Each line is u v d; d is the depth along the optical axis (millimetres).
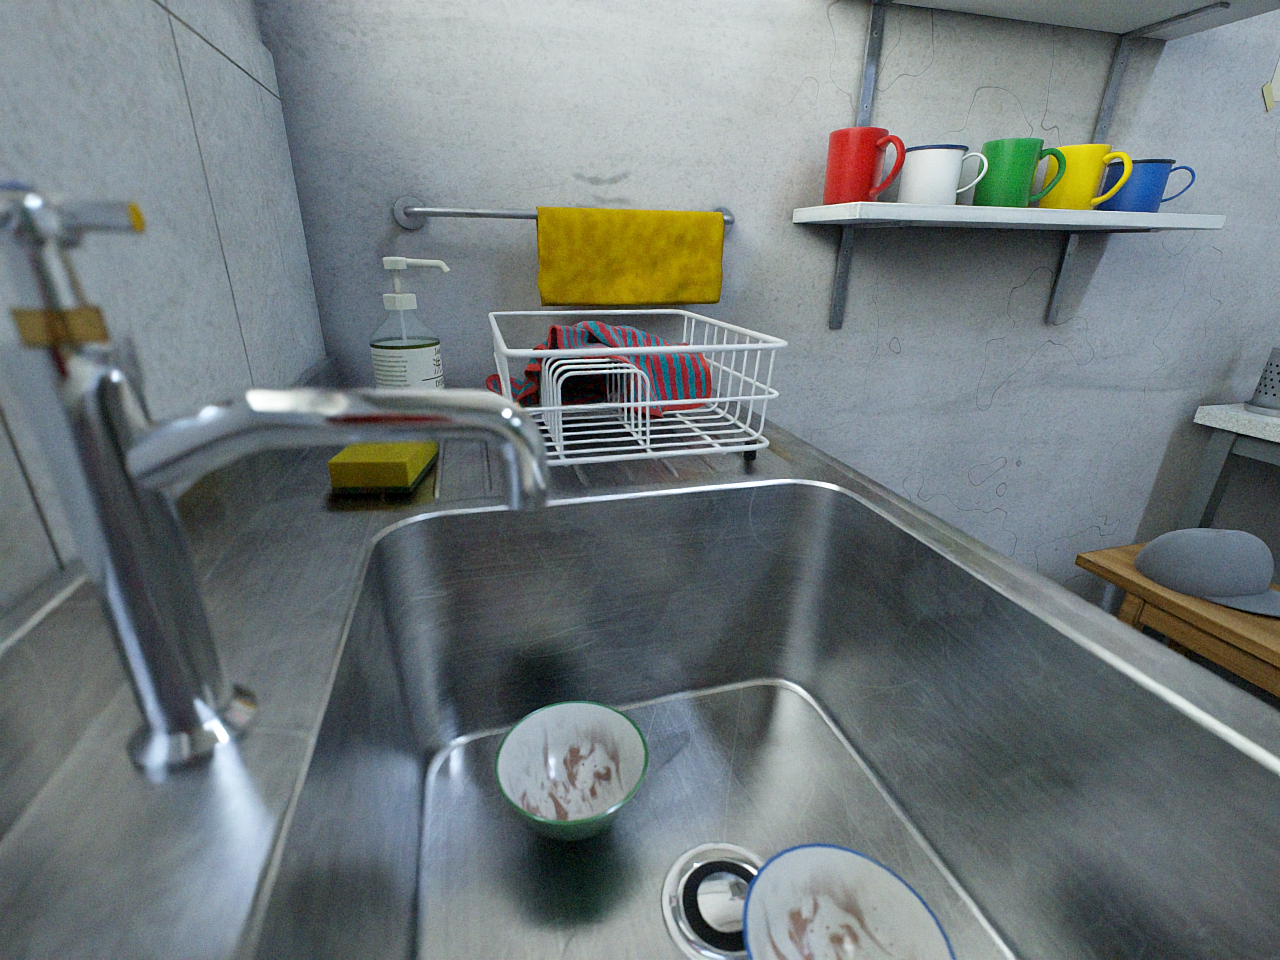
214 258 479
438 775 507
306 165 734
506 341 873
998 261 1043
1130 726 309
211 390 453
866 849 450
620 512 521
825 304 986
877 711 506
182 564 231
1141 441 1303
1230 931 271
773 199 900
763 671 621
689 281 840
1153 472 1350
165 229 404
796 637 602
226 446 214
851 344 1026
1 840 212
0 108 266
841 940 379
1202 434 1348
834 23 834
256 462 481
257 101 620
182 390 408
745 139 859
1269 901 257
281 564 398
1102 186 1044
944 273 1024
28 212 177
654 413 671
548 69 764
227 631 329
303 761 249
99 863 206
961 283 1040
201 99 481
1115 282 1127
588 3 750
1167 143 1047
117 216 187
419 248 799
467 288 833
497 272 836
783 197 903
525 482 250
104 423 200
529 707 559
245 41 599
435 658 510
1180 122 1039
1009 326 1100
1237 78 1037
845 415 1075
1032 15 877
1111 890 322
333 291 791
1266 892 258
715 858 441
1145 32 921
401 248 794
